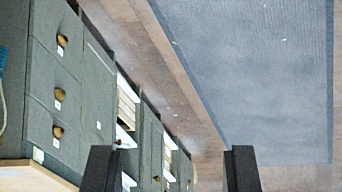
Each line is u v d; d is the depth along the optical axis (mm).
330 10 3668
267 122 5533
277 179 7503
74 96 3403
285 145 6181
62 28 3290
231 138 5970
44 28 3071
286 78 4608
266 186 7841
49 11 3139
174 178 5778
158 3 3588
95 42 3773
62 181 3124
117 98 4379
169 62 4362
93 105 3708
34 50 2949
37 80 2964
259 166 6947
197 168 7030
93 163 185
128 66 4426
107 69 3990
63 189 3203
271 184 7741
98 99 3798
